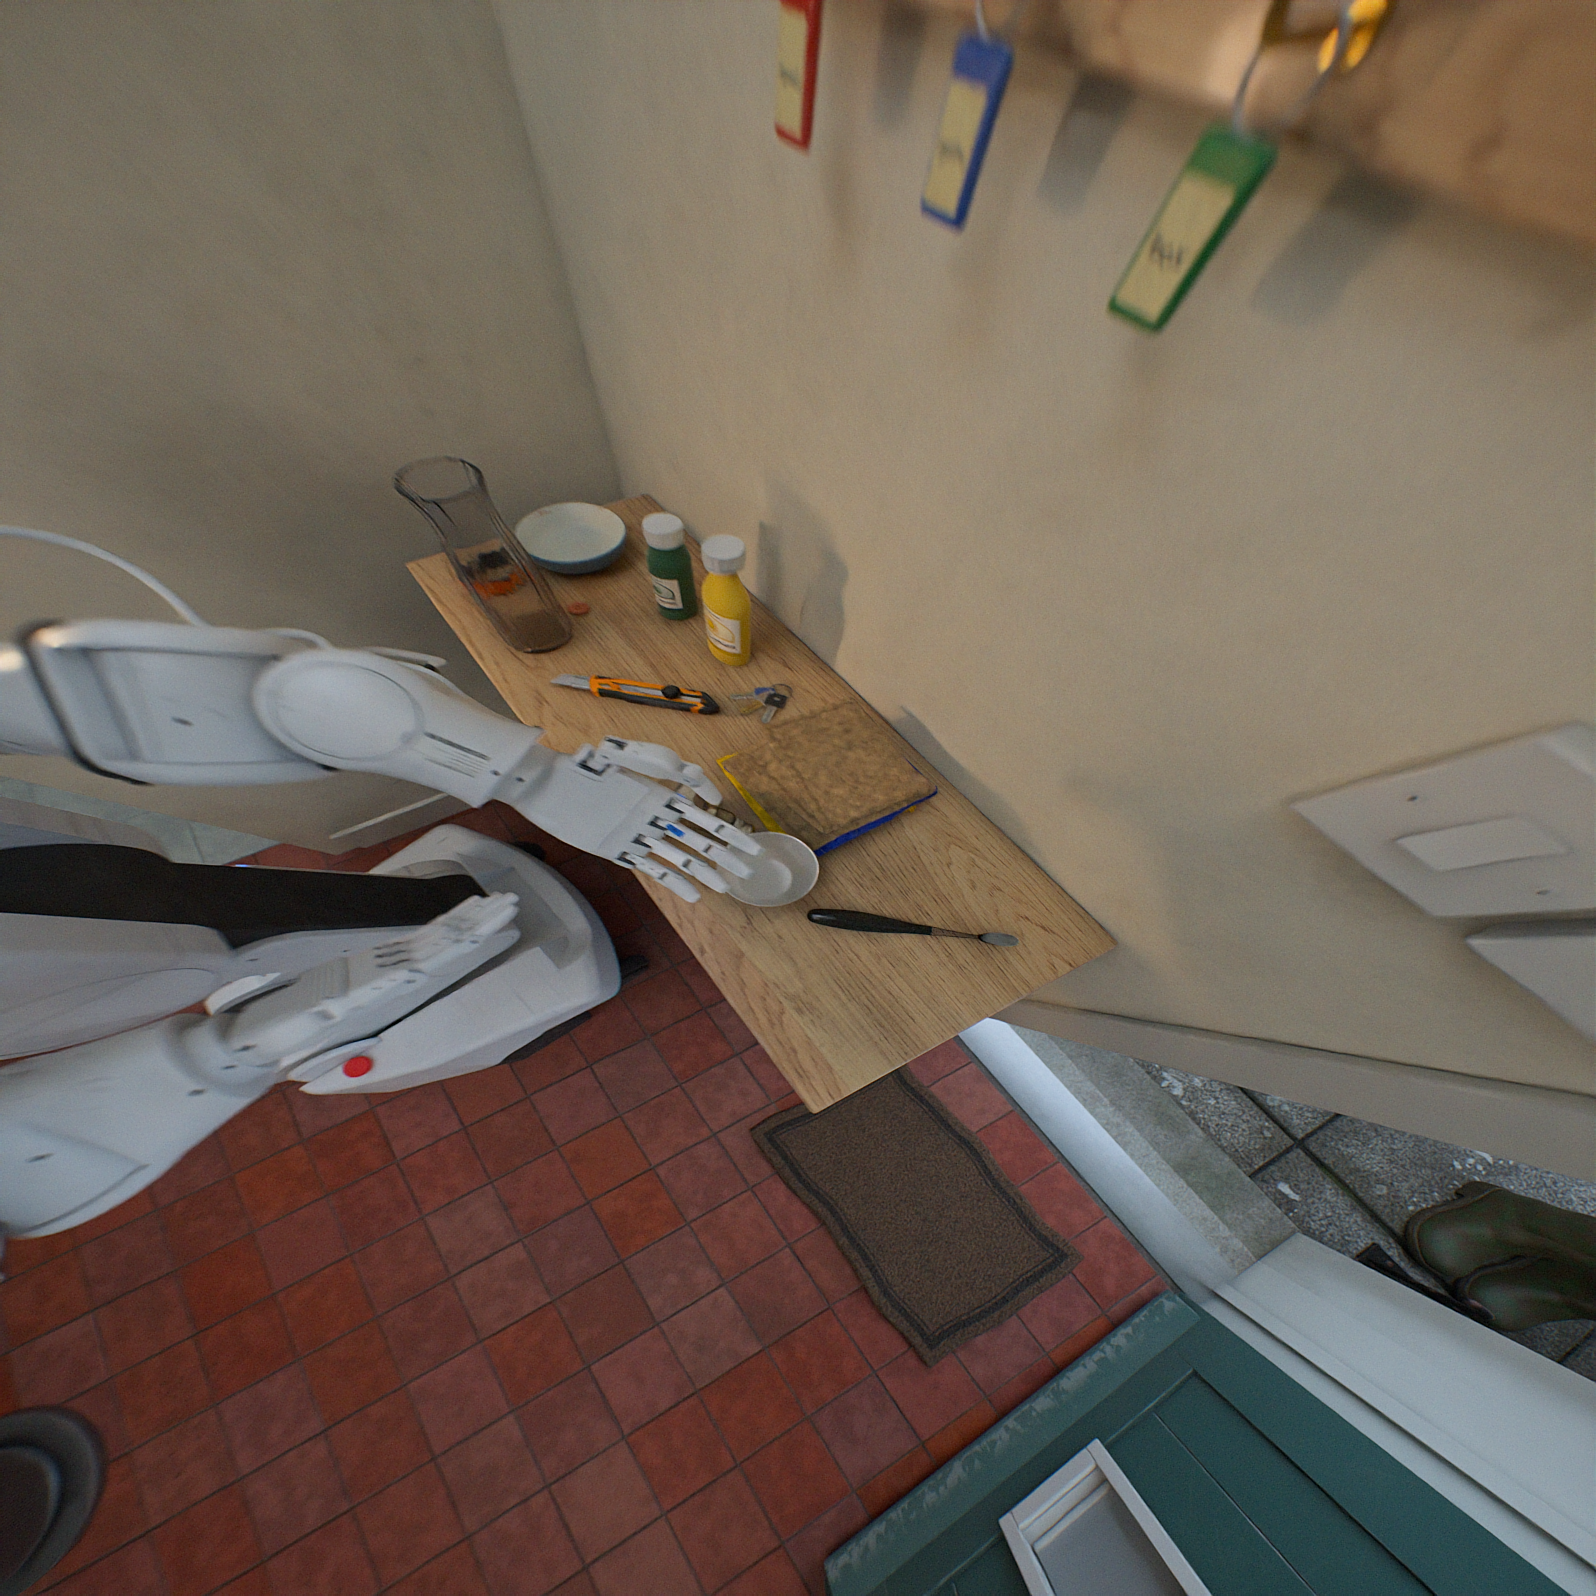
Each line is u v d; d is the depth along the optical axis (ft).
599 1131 3.696
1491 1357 2.524
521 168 1.461
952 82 0.578
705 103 0.952
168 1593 2.819
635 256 1.369
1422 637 0.641
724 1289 3.365
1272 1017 1.242
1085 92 0.586
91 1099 0.832
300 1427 3.079
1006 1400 3.184
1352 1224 3.568
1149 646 0.921
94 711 0.786
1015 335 0.788
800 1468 3.051
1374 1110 1.107
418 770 0.882
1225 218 0.488
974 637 1.247
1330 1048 1.160
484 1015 2.856
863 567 1.416
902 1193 3.569
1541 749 0.570
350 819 4.049
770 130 0.889
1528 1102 0.842
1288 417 0.616
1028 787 1.438
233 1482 2.994
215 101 1.178
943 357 0.894
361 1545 2.900
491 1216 3.494
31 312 1.326
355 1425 3.087
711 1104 3.775
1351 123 0.444
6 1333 3.218
